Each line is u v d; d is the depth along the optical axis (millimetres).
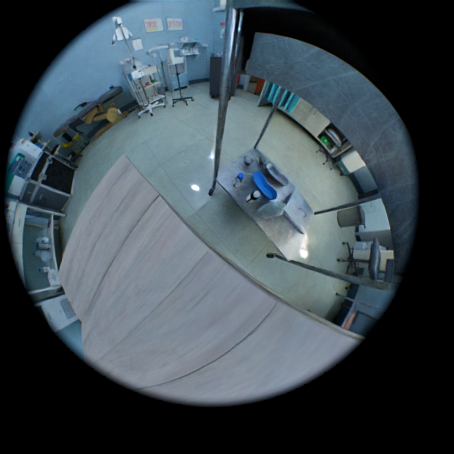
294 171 915
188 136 1010
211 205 761
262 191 508
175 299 88
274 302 52
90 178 819
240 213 746
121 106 1330
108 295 117
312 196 820
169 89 1747
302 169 939
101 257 197
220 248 659
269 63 70
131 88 920
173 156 907
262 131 510
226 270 95
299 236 460
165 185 804
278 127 1215
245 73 118
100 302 103
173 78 1392
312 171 948
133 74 571
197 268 110
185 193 785
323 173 964
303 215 455
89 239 211
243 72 114
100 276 170
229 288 80
